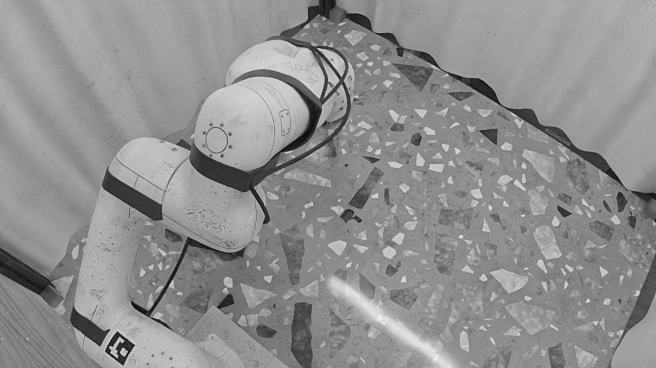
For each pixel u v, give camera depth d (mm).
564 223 861
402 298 801
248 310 792
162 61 790
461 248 841
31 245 739
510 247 841
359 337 772
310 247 843
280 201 884
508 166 917
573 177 906
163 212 453
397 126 958
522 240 847
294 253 838
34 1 515
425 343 766
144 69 780
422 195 889
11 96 582
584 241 844
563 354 749
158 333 501
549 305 790
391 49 1053
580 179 904
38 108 631
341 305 796
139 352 478
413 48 1049
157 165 453
